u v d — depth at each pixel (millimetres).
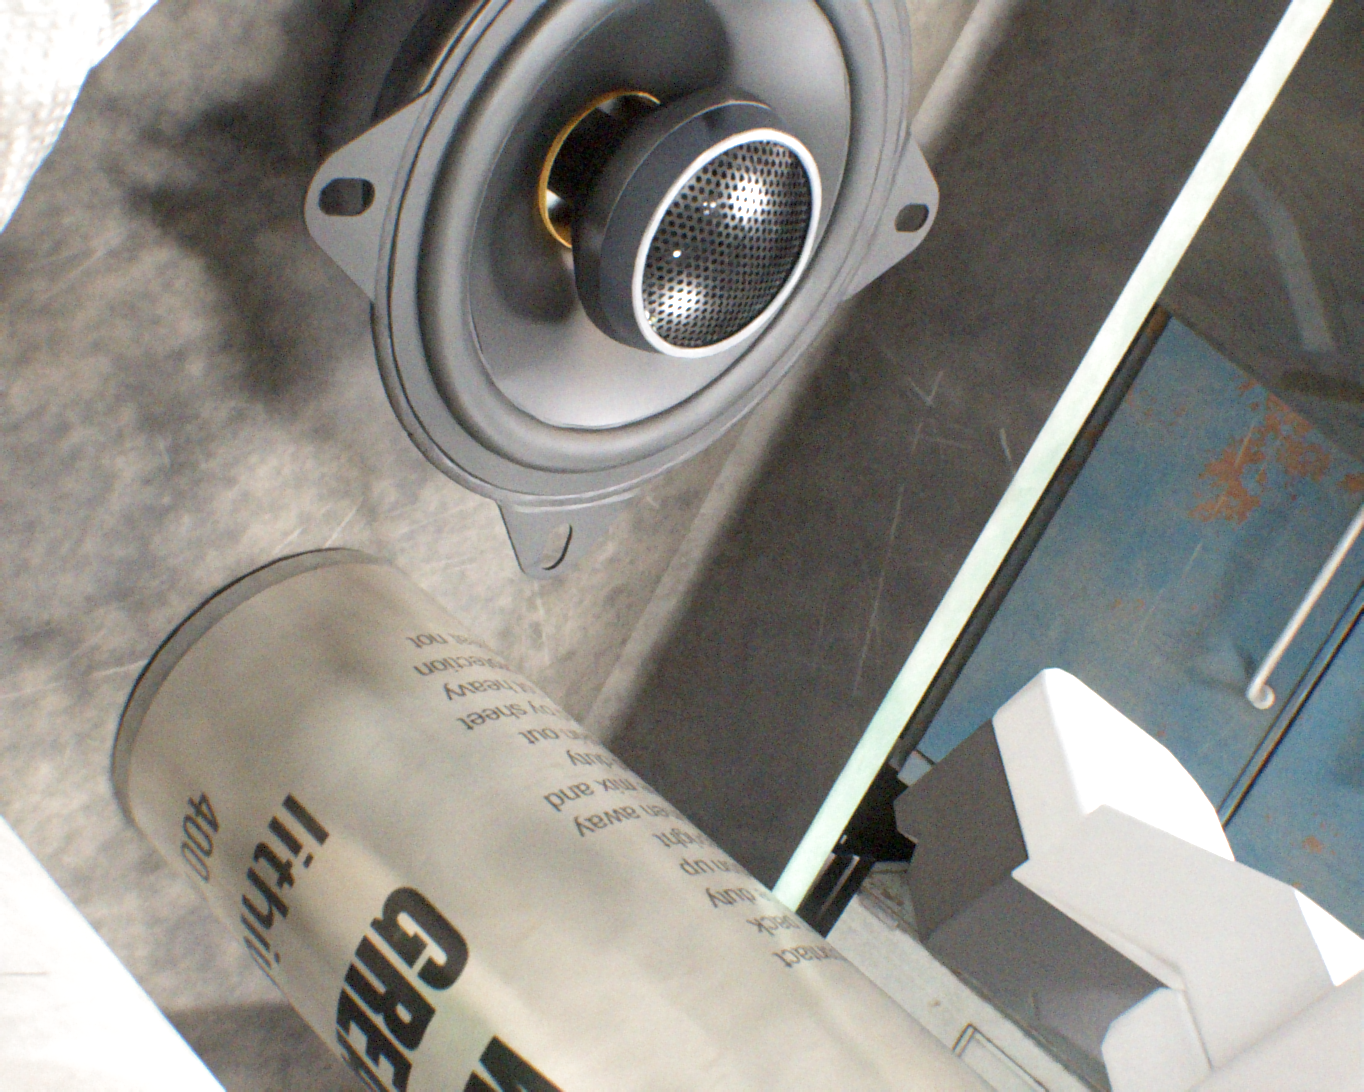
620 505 332
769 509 425
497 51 265
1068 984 133
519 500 315
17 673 326
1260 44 373
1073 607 1992
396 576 361
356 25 296
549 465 311
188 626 343
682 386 328
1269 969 104
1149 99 385
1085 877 121
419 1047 297
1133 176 385
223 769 329
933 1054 285
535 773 316
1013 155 401
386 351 280
